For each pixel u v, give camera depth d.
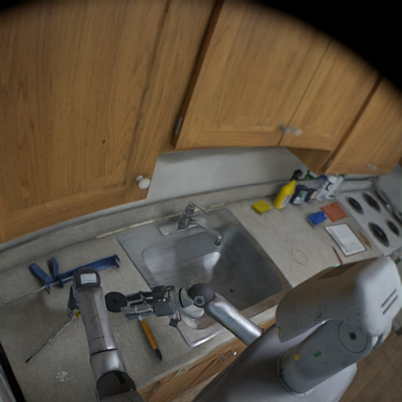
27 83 0.369
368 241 1.784
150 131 0.596
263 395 0.474
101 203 0.739
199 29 0.384
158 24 0.346
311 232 1.644
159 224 1.420
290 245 1.548
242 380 0.478
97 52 0.367
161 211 1.397
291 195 1.582
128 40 0.362
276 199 1.626
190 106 0.567
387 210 2.131
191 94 0.537
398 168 1.957
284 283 1.420
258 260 1.492
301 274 1.475
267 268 1.464
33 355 1.076
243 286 1.613
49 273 1.229
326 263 1.559
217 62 0.463
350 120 0.792
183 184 1.322
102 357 0.800
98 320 0.835
